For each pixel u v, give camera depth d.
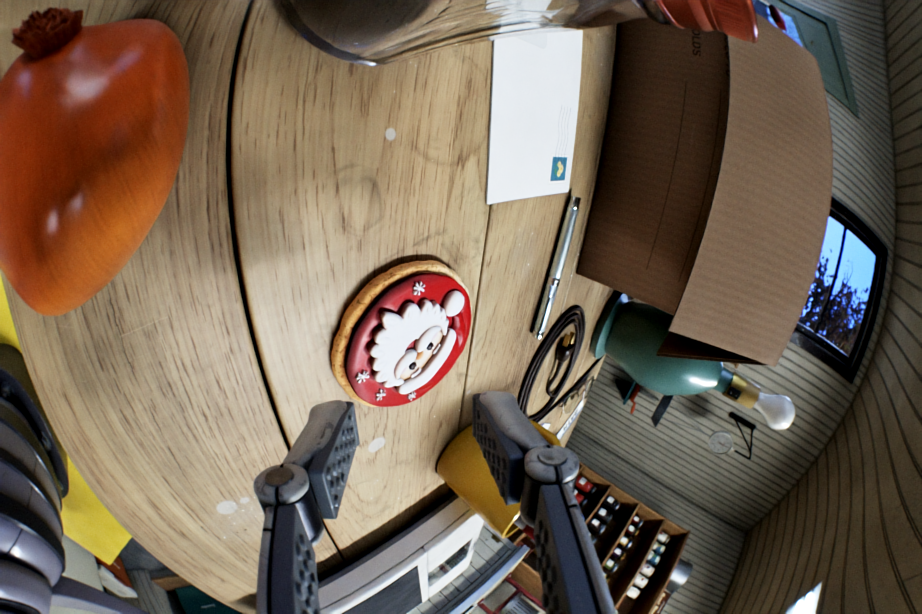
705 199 0.214
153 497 0.093
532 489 0.058
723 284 0.197
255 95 0.081
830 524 0.458
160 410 0.094
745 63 0.115
